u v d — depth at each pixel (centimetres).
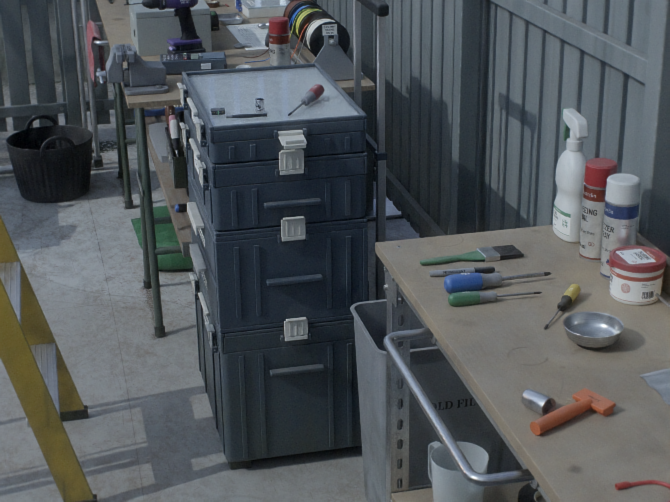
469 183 375.7
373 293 432.2
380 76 310.4
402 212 473.3
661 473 177.3
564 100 312.5
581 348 214.1
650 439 185.9
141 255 467.1
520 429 189.2
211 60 394.5
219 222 299.1
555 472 177.9
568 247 256.8
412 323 304.6
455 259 249.8
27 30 697.9
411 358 277.4
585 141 302.5
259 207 300.0
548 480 176.0
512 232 265.0
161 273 450.9
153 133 493.0
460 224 380.1
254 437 323.0
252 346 313.2
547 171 328.1
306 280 307.5
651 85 246.8
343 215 305.8
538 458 181.5
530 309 229.0
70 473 307.2
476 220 388.9
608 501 170.9
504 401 197.3
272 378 317.9
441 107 414.8
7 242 326.7
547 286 238.6
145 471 328.0
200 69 395.2
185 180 429.0
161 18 416.3
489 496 275.7
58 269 455.6
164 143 478.0
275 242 304.3
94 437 344.5
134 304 426.2
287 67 344.8
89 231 490.9
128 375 378.2
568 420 191.5
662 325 222.1
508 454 294.7
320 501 314.0
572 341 216.6
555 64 315.9
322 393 322.9
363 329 286.3
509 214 359.4
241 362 313.7
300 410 323.2
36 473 327.7
